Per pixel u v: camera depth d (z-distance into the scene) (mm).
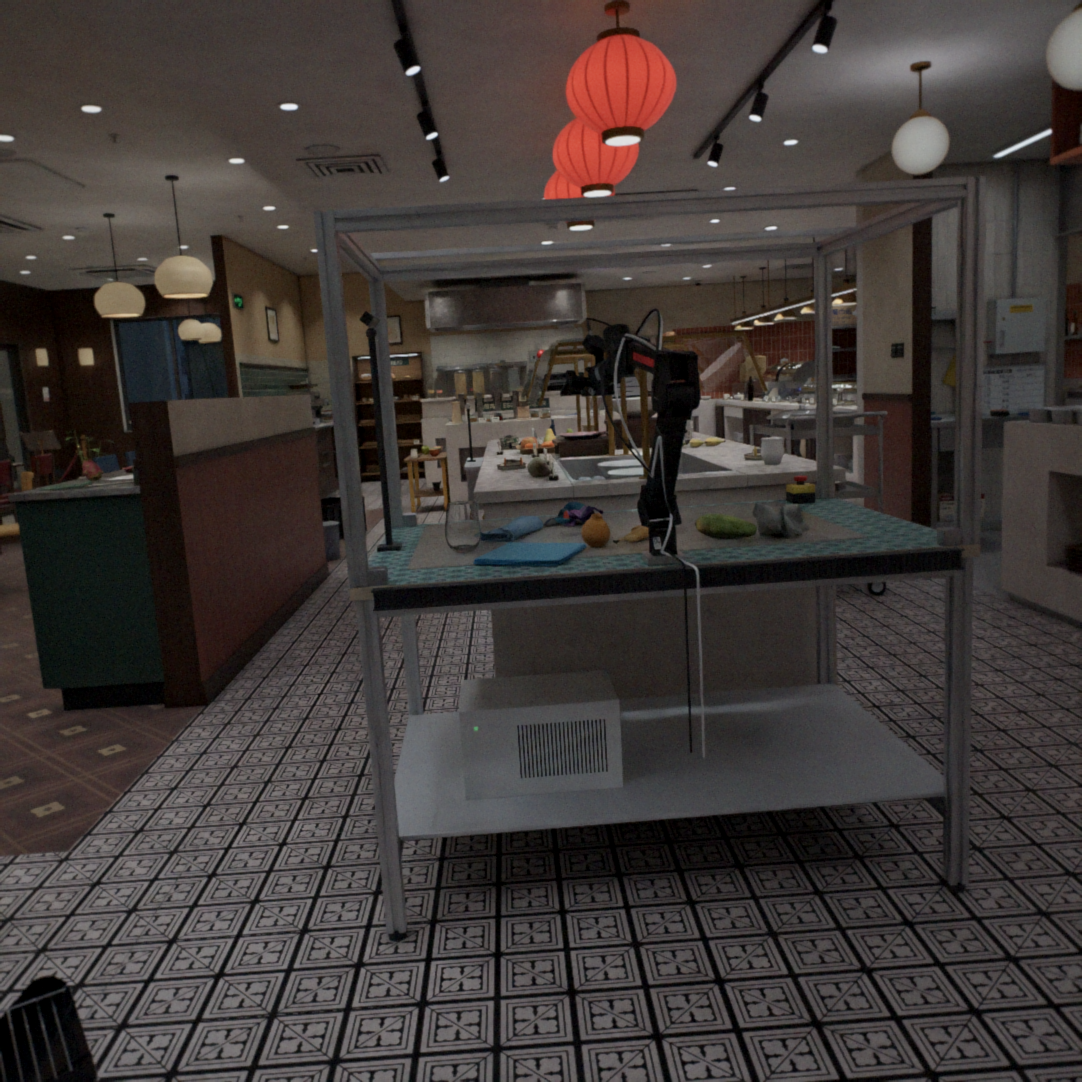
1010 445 4746
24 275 11971
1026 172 6443
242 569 4641
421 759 2625
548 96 4360
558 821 2203
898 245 5910
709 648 3182
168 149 6527
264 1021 1923
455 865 2507
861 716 2745
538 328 13834
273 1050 1836
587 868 2449
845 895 2251
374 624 2054
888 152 5951
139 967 2136
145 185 7539
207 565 4119
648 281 13019
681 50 3852
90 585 3917
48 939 2272
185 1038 1886
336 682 4176
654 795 2309
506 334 13830
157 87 5250
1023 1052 1710
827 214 8228
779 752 2522
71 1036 1469
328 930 2237
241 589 4602
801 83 4398
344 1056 1807
